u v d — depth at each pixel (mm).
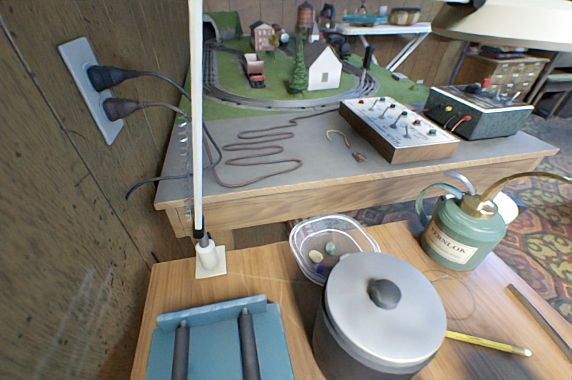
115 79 299
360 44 2184
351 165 508
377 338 187
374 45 2214
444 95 624
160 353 266
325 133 619
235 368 256
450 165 520
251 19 1897
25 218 186
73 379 210
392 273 229
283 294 339
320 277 322
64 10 272
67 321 213
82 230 250
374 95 838
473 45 2411
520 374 268
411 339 186
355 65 1164
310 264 375
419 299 210
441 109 639
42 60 228
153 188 480
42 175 209
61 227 222
